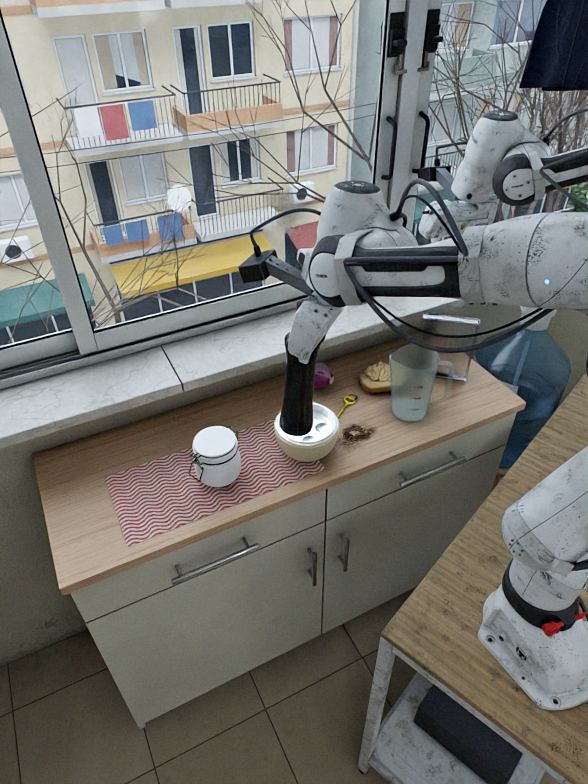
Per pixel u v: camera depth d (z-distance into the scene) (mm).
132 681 1406
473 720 1396
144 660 1375
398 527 1572
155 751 1574
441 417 1430
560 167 1084
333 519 1393
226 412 1453
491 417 1434
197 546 1208
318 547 1438
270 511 1237
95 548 1143
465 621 1055
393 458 1338
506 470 1759
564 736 906
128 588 1184
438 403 1471
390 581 1754
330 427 1308
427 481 1496
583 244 588
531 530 765
